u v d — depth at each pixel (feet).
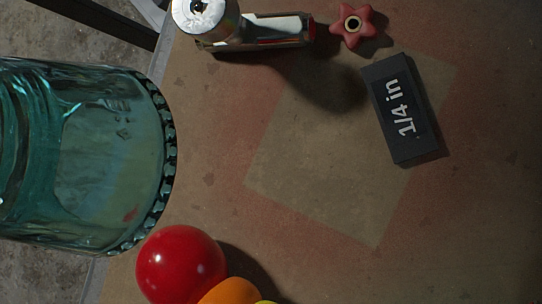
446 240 1.170
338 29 1.208
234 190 1.292
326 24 1.253
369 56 1.226
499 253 1.142
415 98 1.175
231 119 1.301
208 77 1.319
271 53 1.282
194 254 1.151
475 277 1.153
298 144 1.259
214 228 1.301
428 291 1.175
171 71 1.344
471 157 1.164
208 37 1.079
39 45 4.999
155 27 3.961
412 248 1.187
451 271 1.165
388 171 1.206
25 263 4.951
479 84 1.165
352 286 1.216
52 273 4.875
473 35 1.172
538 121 1.133
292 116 1.264
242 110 1.295
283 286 1.255
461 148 1.170
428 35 1.195
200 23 1.060
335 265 1.227
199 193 1.314
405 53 1.206
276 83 1.277
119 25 3.021
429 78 1.192
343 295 1.220
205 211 1.308
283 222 1.260
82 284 4.794
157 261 1.144
